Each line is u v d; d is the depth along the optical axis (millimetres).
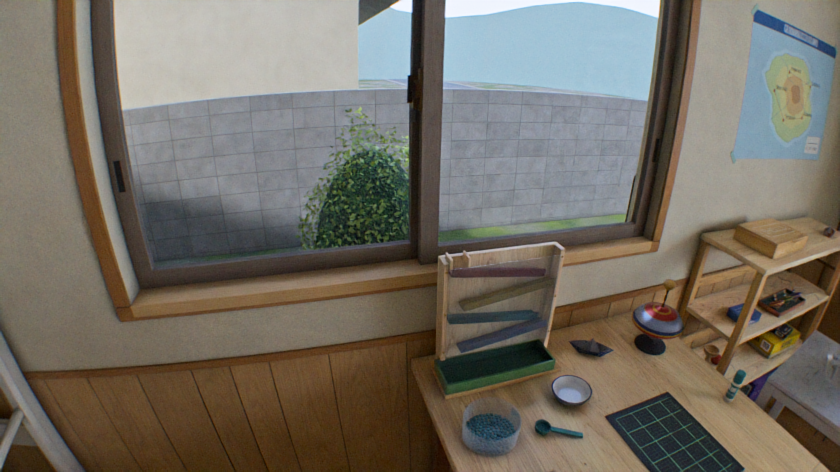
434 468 1259
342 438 1172
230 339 925
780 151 1332
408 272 1014
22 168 598
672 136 1110
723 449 803
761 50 1098
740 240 1268
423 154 934
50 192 644
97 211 694
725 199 1312
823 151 1466
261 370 984
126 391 875
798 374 991
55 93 577
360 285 970
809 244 1284
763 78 1149
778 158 1343
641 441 852
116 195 761
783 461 741
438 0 799
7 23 466
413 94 880
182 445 999
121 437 925
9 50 493
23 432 745
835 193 1662
